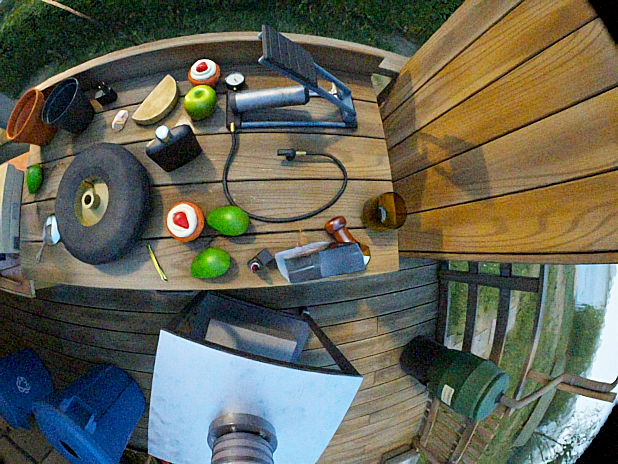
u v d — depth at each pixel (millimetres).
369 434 1321
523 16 114
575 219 141
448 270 1417
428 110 455
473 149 347
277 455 490
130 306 1154
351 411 1316
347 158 515
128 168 362
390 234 518
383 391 1368
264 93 430
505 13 148
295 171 492
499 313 917
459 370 879
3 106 236
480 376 741
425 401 1424
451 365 952
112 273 408
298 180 494
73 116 339
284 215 481
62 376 946
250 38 409
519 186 250
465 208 386
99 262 348
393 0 1724
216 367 498
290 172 490
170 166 424
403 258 1463
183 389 475
